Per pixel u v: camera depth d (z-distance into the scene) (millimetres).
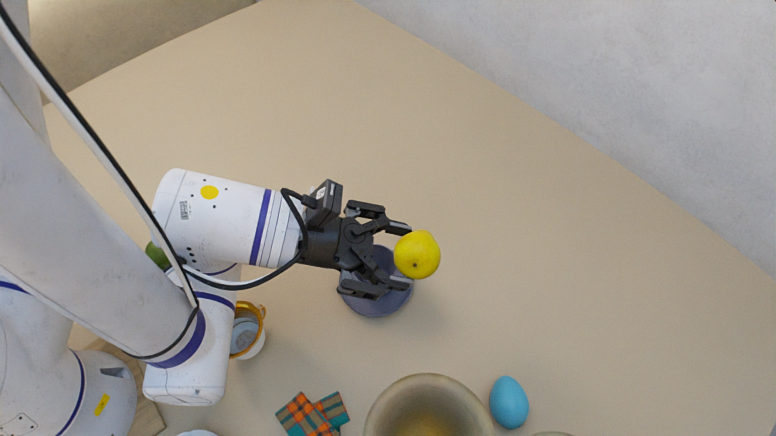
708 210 930
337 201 434
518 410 540
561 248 752
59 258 241
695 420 558
